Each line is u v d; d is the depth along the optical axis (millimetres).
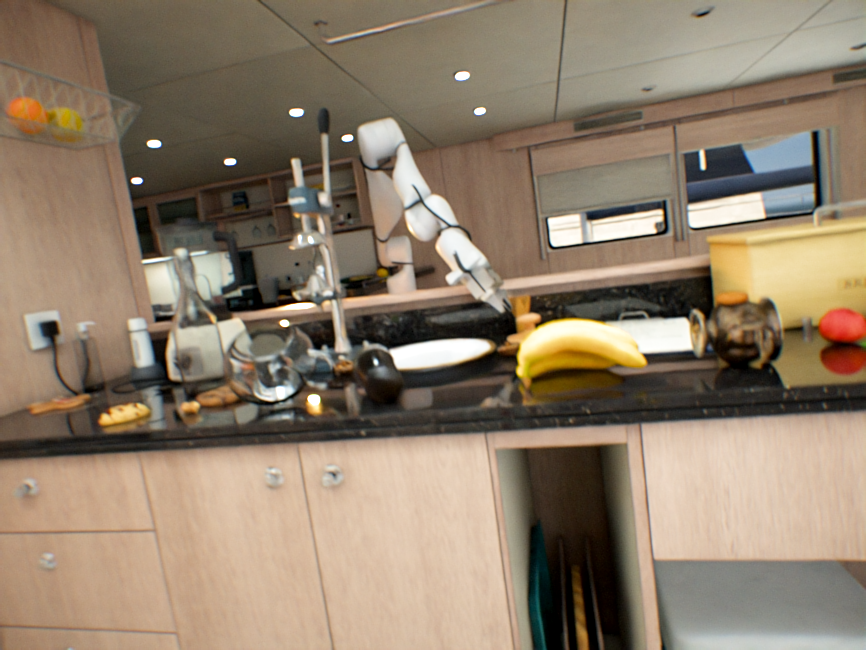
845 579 980
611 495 1102
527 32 2033
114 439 872
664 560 1109
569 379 803
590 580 1166
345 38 1689
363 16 1708
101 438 878
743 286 959
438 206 1157
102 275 1452
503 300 1173
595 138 3792
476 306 1299
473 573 780
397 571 808
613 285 1241
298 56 1953
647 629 736
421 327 1338
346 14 1678
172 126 2581
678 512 701
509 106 3111
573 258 3947
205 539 880
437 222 1172
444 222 1143
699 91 3411
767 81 3401
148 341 1409
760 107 3538
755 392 645
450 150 4031
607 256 3892
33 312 1247
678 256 3785
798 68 3179
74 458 916
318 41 1849
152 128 2568
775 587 985
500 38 2055
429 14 1620
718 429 675
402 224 4198
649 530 728
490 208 4028
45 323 1241
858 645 845
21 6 1303
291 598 859
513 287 1263
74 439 891
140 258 1588
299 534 837
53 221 1324
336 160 3942
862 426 638
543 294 1261
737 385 668
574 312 1249
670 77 2973
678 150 3628
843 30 2564
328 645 856
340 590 836
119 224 1530
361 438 772
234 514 859
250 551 863
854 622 879
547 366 839
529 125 3712
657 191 3734
